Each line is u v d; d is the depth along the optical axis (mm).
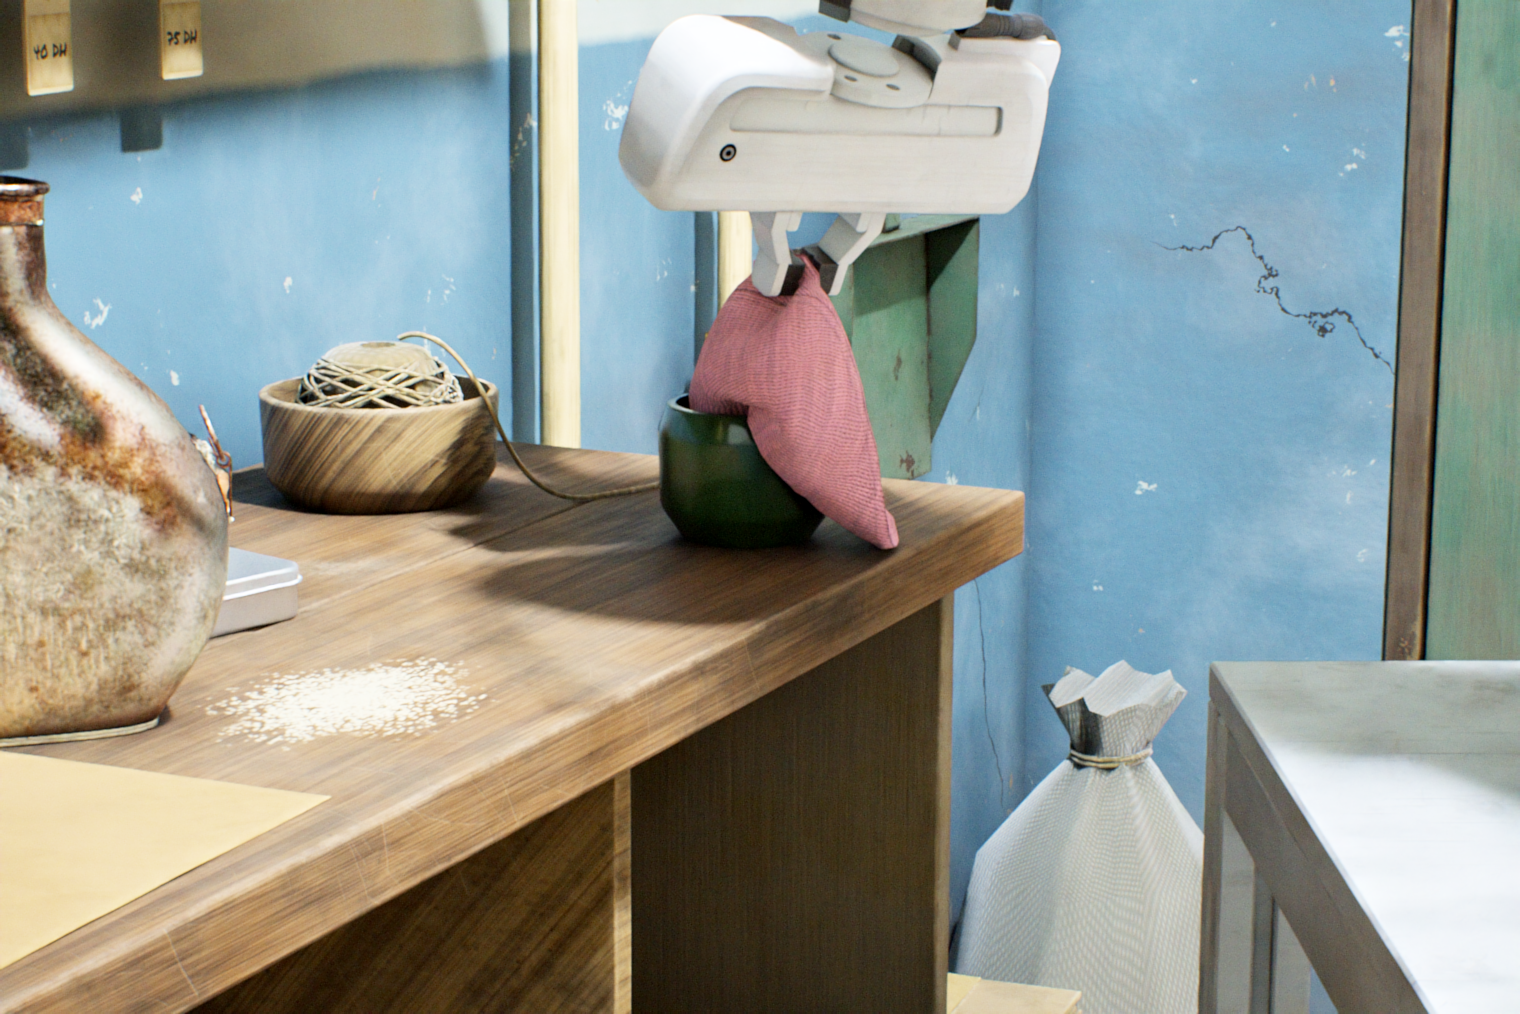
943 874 1665
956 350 2412
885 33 2377
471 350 1885
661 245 2089
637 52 2034
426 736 1195
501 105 1890
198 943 1010
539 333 1895
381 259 1788
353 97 1748
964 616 2630
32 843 1069
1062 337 2704
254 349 1686
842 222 1482
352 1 1738
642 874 1732
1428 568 2628
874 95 1404
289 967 1411
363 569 1455
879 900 1675
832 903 1687
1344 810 1172
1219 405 2657
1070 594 2744
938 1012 1677
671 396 2121
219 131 1640
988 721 2702
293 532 1528
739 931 1714
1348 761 1233
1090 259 2681
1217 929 1361
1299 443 2634
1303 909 1184
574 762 1223
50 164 1521
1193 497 2681
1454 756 1240
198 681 1268
